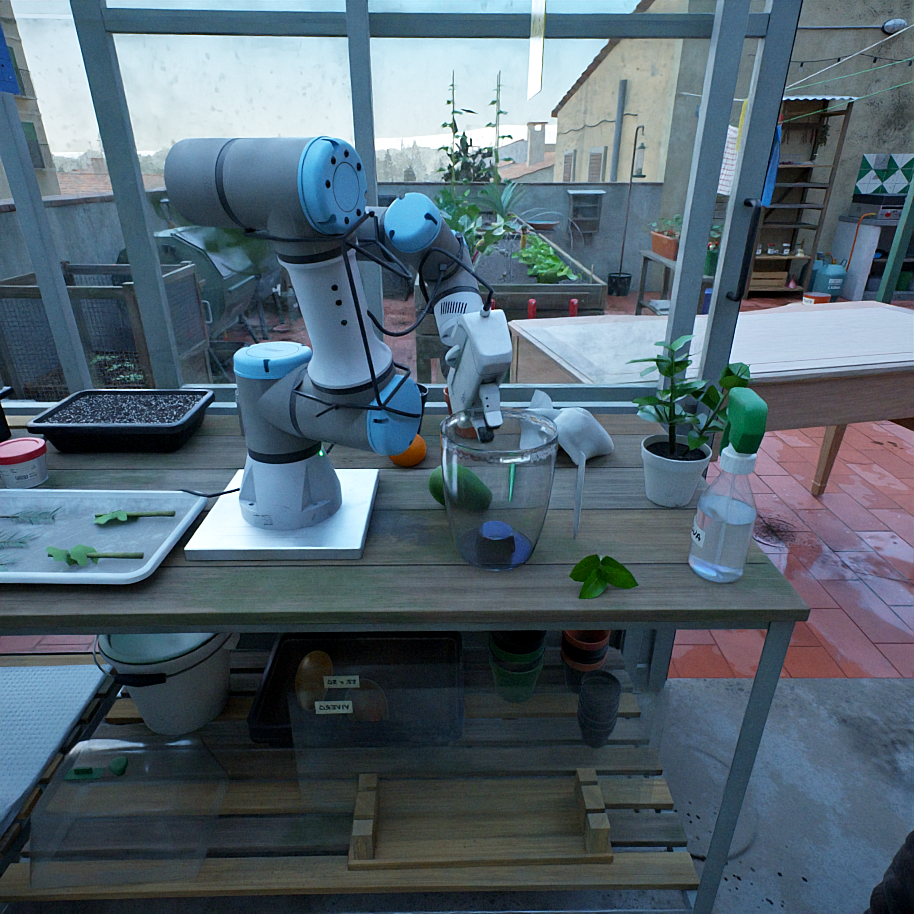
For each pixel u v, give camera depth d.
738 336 1.761
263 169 0.502
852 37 5.594
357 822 0.915
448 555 0.729
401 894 1.139
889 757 1.407
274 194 0.504
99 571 0.697
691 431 0.794
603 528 0.784
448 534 0.770
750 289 6.089
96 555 0.703
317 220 0.507
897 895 0.879
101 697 1.238
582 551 0.737
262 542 0.721
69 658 1.318
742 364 0.786
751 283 6.149
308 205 0.497
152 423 0.944
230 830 0.981
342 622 0.644
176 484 0.888
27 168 1.003
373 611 0.639
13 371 2.507
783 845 1.225
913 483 2.607
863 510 2.402
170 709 1.102
